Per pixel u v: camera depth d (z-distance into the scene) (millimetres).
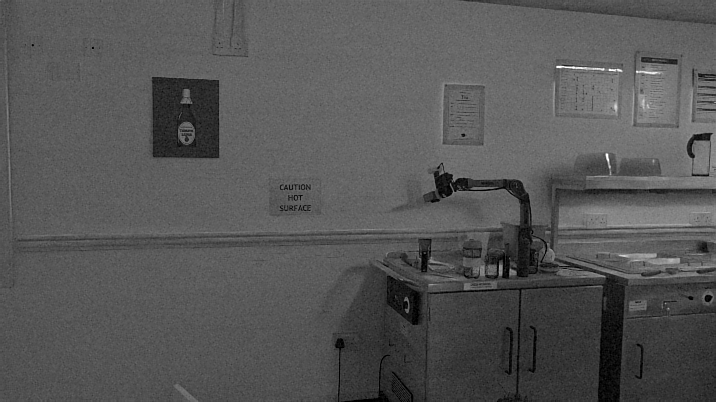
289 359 3027
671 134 3548
